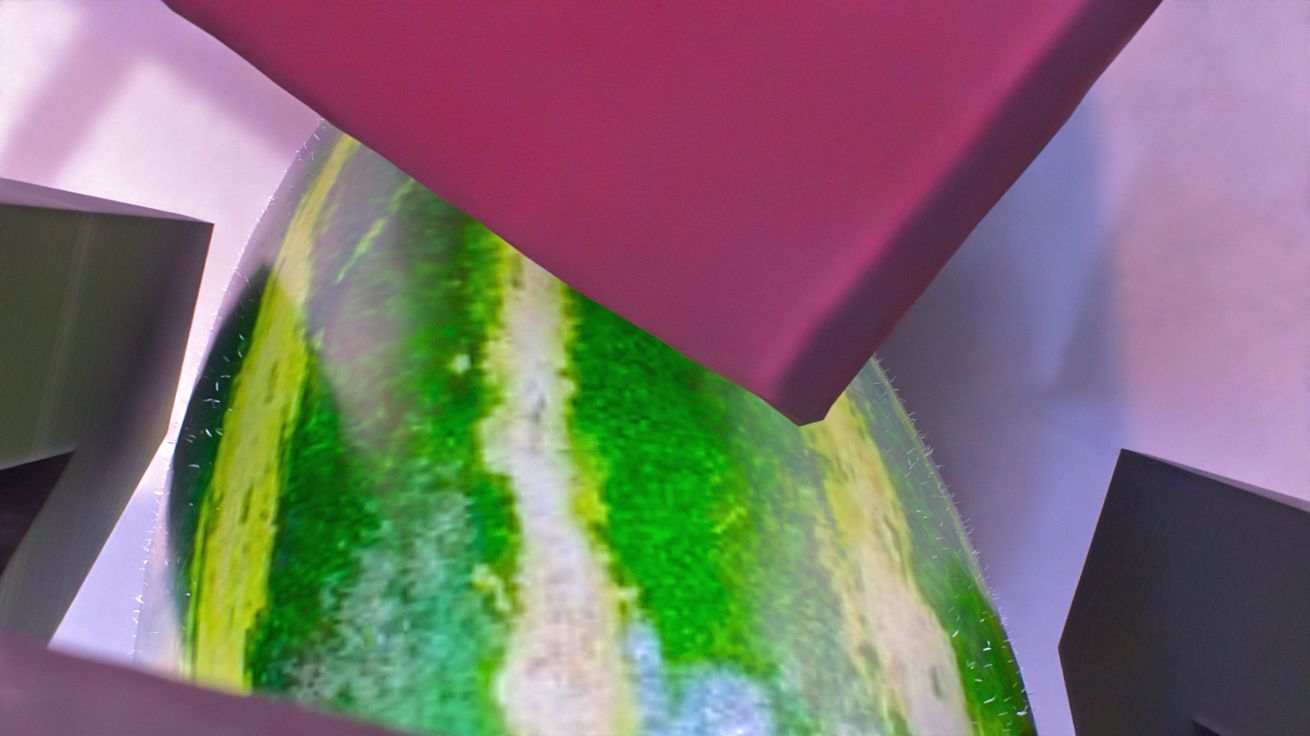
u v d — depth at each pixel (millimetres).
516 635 106
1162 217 141
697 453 111
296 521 112
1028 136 87
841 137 88
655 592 107
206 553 115
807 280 89
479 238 117
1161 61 138
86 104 145
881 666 109
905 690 110
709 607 107
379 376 114
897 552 114
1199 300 142
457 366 113
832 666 108
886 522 114
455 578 108
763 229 89
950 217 88
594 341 114
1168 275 142
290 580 111
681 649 106
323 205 123
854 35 86
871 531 113
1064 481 147
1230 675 112
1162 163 140
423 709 105
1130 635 124
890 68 87
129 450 122
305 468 113
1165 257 142
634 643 106
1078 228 141
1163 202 140
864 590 111
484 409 112
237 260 147
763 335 90
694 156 88
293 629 109
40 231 97
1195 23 137
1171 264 142
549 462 110
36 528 108
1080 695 128
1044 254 142
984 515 148
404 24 88
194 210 146
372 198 121
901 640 111
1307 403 144
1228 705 112
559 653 106
